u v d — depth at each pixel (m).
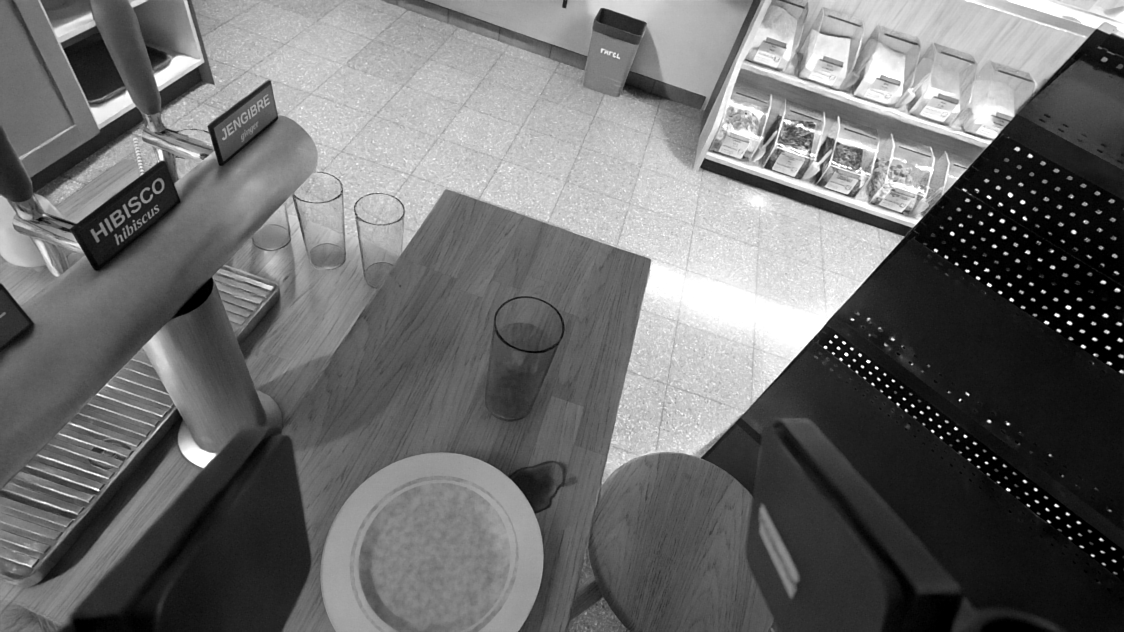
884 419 1.501
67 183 2.079
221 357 0.587
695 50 3.155
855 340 1.099
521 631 0.524
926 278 1.238
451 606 0.520
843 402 1.509
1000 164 1.150
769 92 2.938
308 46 2.941
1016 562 1.316
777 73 2.818
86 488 0.658
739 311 2.380
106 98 2.190
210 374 0.589
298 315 0.862
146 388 0.743
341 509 0.541
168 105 2.446
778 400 1.468
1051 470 0.971
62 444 0.662
